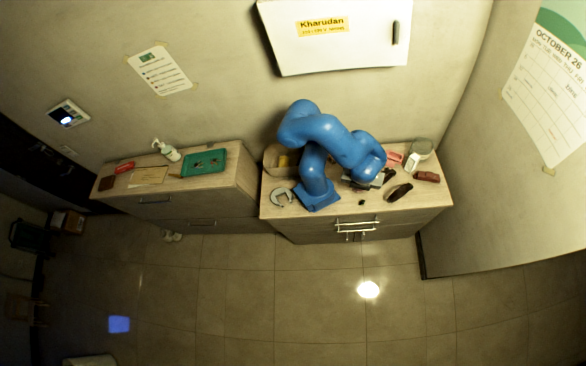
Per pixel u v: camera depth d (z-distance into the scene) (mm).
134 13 436
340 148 560
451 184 971
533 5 243
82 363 1074
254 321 1478
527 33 314
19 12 274
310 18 443
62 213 2023
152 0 411
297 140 571
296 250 1696
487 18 420
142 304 1662
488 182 673
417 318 1286
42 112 729
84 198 1781
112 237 2072
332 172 1029
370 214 976
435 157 968
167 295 1676
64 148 1000
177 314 1581
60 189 1584
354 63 569
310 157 748
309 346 1327
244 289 1612
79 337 1539
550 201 389
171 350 1424
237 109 861
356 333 1320
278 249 1724
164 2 425
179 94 766
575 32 182
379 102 818
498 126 569
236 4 462
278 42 510
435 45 555
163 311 1608
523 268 1243
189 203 1144
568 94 274
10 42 355
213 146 1043
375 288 1453
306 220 1048
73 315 1679
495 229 639
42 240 2022
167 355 1403
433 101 788
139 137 995
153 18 466
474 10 408
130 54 570
